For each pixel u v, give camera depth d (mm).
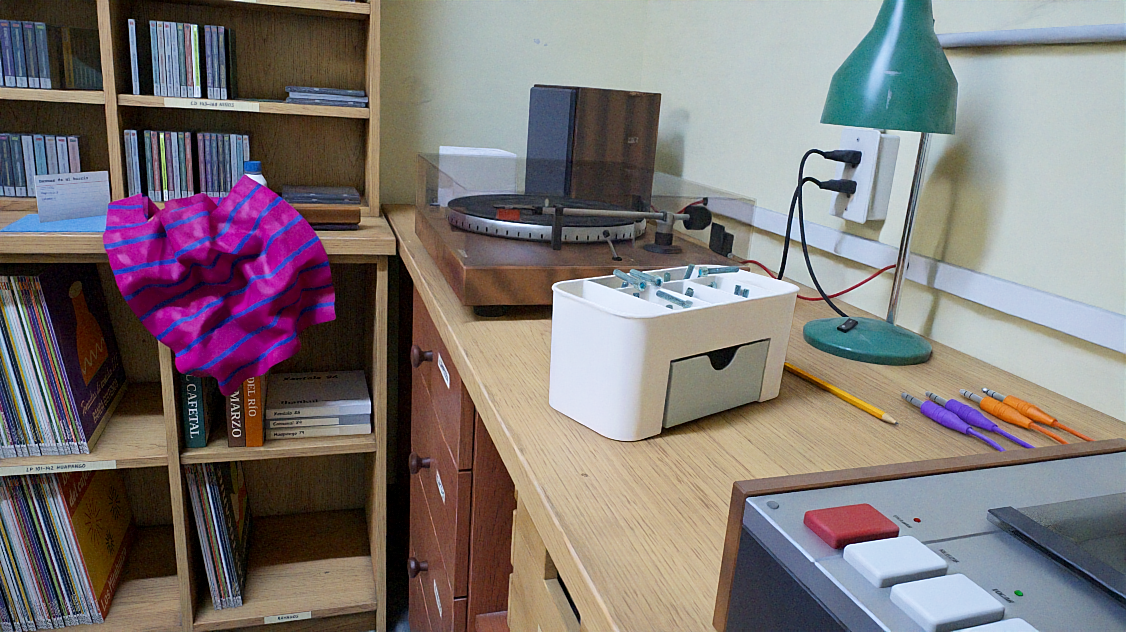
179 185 1391
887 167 1003
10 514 1303
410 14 1592
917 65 749
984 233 874
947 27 918
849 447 620
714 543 470
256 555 1643
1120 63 719
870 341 849
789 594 319
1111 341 717
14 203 1307
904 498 359
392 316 1761
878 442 633
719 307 620
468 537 964
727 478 553
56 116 1445
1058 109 782
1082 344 763
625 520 488
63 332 1284
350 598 1530
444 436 1029
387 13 1578
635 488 529
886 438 642
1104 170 737
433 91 1649
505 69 1682
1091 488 382
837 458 598
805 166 1193
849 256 1074
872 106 761
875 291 1049
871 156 993
